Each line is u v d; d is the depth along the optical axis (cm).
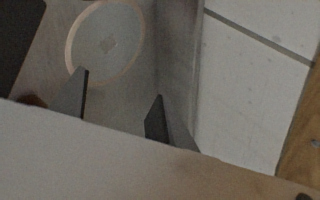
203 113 57.5
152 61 56.5
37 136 8.4
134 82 56.1
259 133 49.8
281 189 11.1
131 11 47.9
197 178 9.7
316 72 36.9
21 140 8.1
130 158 9.2
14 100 42.8
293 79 41.1
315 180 44.4
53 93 46.1
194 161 10.2
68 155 8.3
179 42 50.3
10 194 7.0
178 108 58.9
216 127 56.7
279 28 39.2
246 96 48.1
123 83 54.4
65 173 7.9
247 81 46.6
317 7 35.1
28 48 37.4
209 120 57.2
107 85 52.2
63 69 45.3
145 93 59.6
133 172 8.8
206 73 52.1
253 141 51.6
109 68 50.5
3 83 37.6
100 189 8.0
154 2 50.3
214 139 58.7
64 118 9.3
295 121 42.1
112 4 45.2
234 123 52.8
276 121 46.2
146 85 58.6
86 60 46.8
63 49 43.7
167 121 14.9
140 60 54.4
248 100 48.2
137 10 48.5
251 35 42.4
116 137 9.6
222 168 10.6
